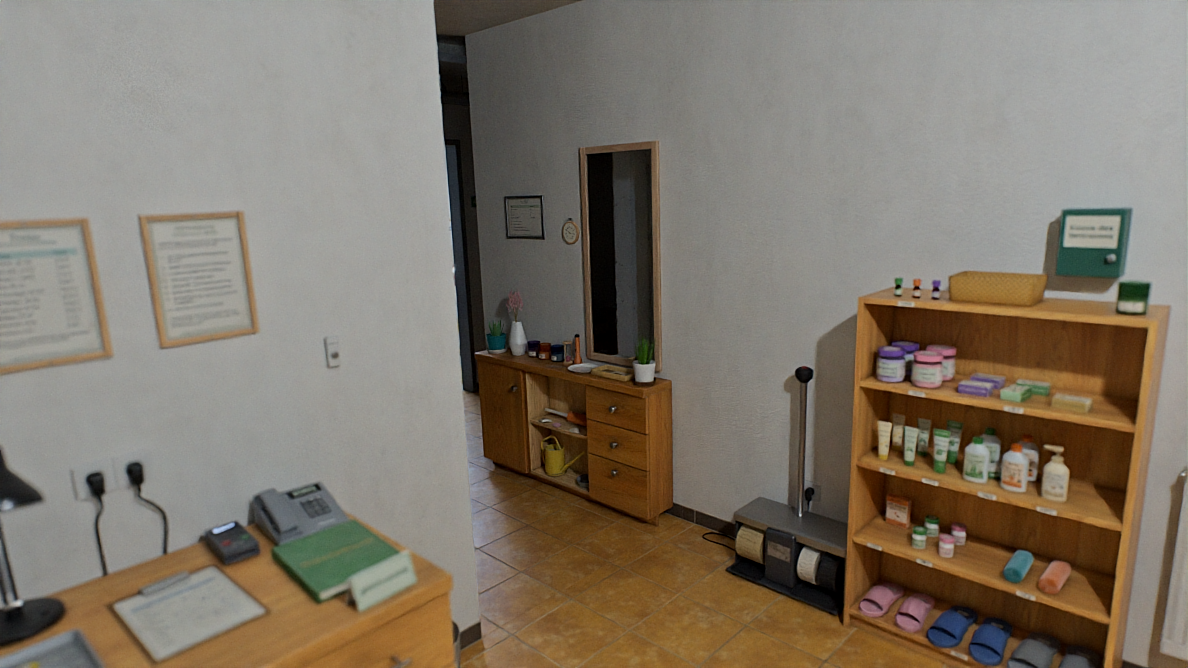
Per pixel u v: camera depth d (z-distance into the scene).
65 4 1.533
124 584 1.654
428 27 2.174
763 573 2.957
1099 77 2.076
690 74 3.049
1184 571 2.054
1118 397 2.148
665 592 2.889
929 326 2.500
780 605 2.773
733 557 3.143
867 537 2.534
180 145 1.725
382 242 2.148
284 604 1.549
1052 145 2.185
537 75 3.699
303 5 1.896
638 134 3.302
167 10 1.671
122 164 1.643
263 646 1.405
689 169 3.137
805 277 2.838
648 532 3.398
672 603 2.811
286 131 1.903
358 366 2.139
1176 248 2.021
